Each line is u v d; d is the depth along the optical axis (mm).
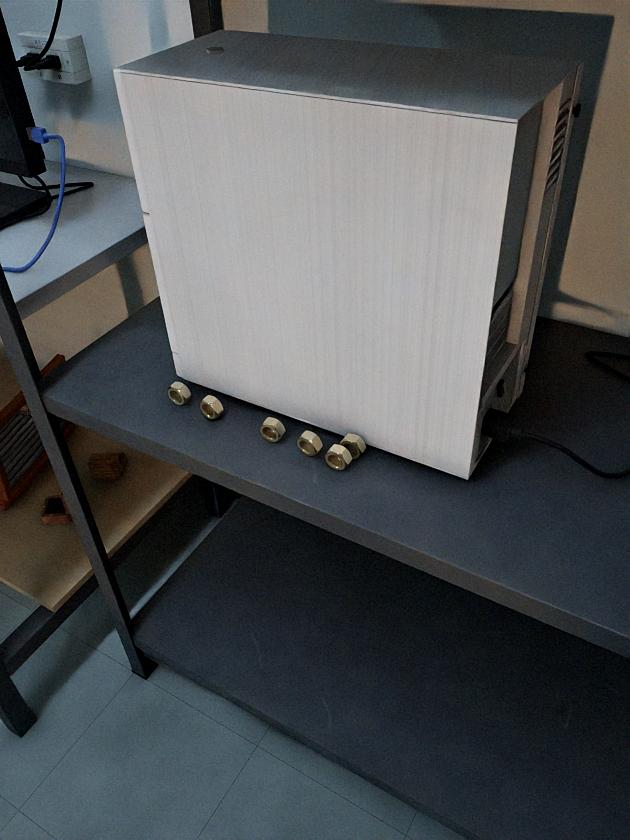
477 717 1170
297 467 813
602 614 646
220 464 822
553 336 992
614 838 1024
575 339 984
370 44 719
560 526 728
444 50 687
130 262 1463
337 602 1356
